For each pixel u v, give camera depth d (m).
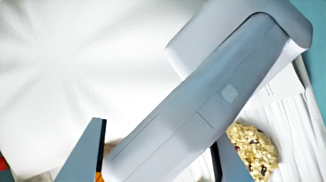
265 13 0.330
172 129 0.222
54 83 0.786
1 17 0.795
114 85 0.728
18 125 0.827
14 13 0.775
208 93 0.226
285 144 0.717
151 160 0.228
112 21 0.707
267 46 0.296
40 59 0.784
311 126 0.694
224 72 0.245
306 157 0.707
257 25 0.308
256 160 0.725
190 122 0.221
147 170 0.230
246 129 0.727
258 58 0.279
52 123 0.799
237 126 0.732
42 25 0.760
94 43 0.730
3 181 0.991
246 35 0.289
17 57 0.797
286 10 0.331
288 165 0.722
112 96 0.737
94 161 0.222
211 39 0.345
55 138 0.809
